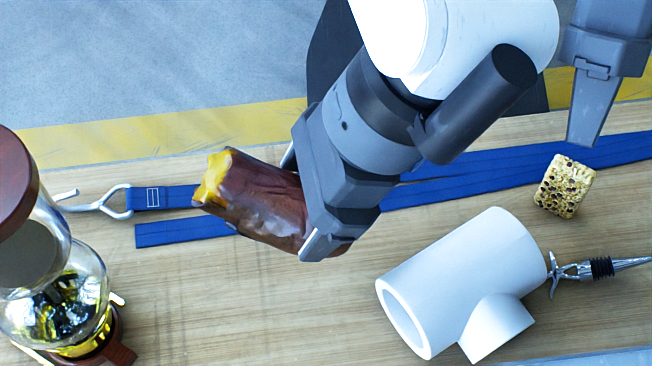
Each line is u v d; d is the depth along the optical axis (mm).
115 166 930
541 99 1702
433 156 615
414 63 561
